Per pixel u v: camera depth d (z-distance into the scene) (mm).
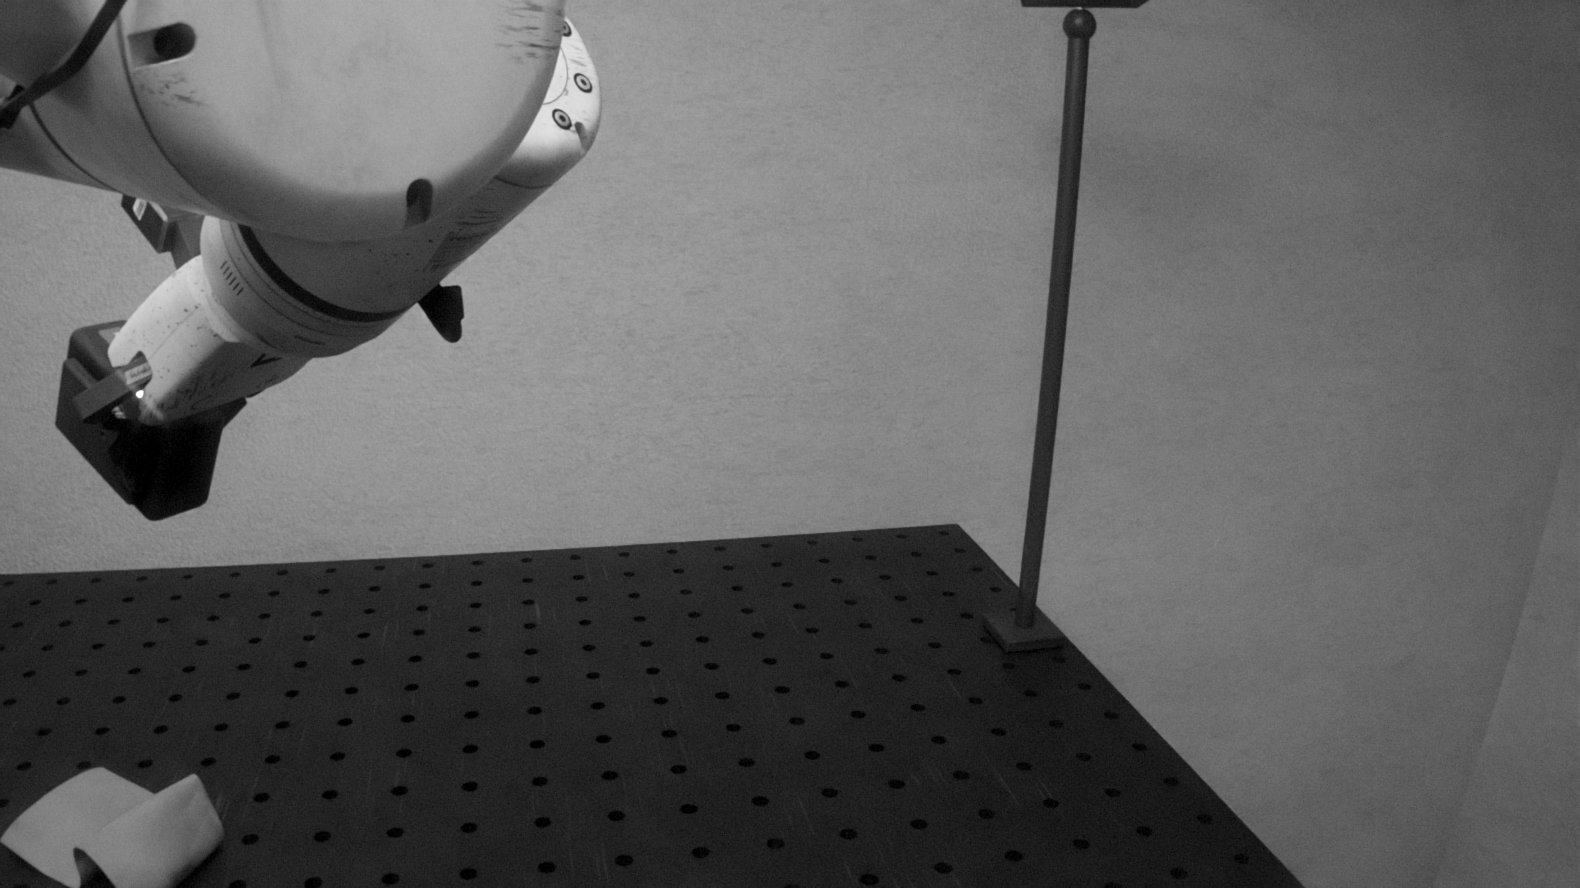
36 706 818
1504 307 1486
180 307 459
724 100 1129
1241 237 1333
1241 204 1318
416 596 1068
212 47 180
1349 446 1482
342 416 1130
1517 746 1709
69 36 191
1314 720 1637
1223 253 1333
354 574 1106
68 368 570
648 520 1254
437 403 1152
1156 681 1520
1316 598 1554
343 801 752
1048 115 1221
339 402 1124
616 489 1233
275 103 192
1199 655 1526
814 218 1193
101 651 915
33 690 840
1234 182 1307
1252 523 1477
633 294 1170
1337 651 1602
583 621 1044
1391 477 1522
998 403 1318
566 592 1096
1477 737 1779
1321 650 1591
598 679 941
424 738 838
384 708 874
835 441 1281
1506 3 1329
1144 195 1282
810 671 970
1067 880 711
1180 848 742
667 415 1221
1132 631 1480
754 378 1233
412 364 1133
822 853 735
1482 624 1684
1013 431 1335
